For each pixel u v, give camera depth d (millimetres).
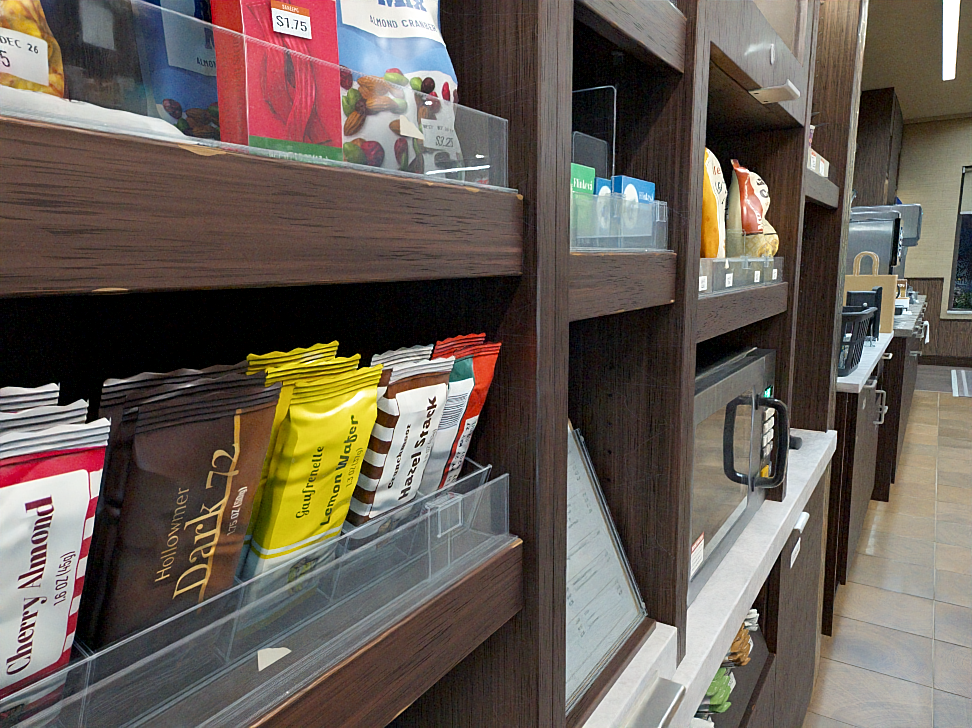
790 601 1489
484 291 468
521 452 469
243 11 293
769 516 1239
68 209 212
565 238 472
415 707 554
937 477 4109
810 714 2003
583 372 783
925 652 2316
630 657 692
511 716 504
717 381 938
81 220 216
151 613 267
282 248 281
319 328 555
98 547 253
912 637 2404
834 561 2177
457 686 527
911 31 4889
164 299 657
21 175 201
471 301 474
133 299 683
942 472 4202
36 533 210
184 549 264
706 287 841
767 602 1378
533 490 468
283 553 321
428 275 364
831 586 2192
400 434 359
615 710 623
